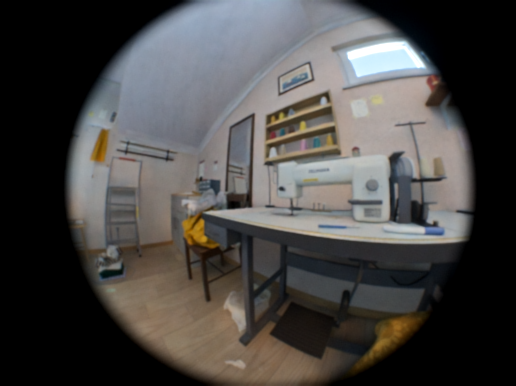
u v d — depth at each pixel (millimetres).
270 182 1048
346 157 403
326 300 671
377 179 317
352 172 372
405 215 257
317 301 705
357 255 196
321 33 772
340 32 656
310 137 850
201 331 446
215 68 978
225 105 1455
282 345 411
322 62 790
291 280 859
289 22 693
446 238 109
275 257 965
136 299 491
